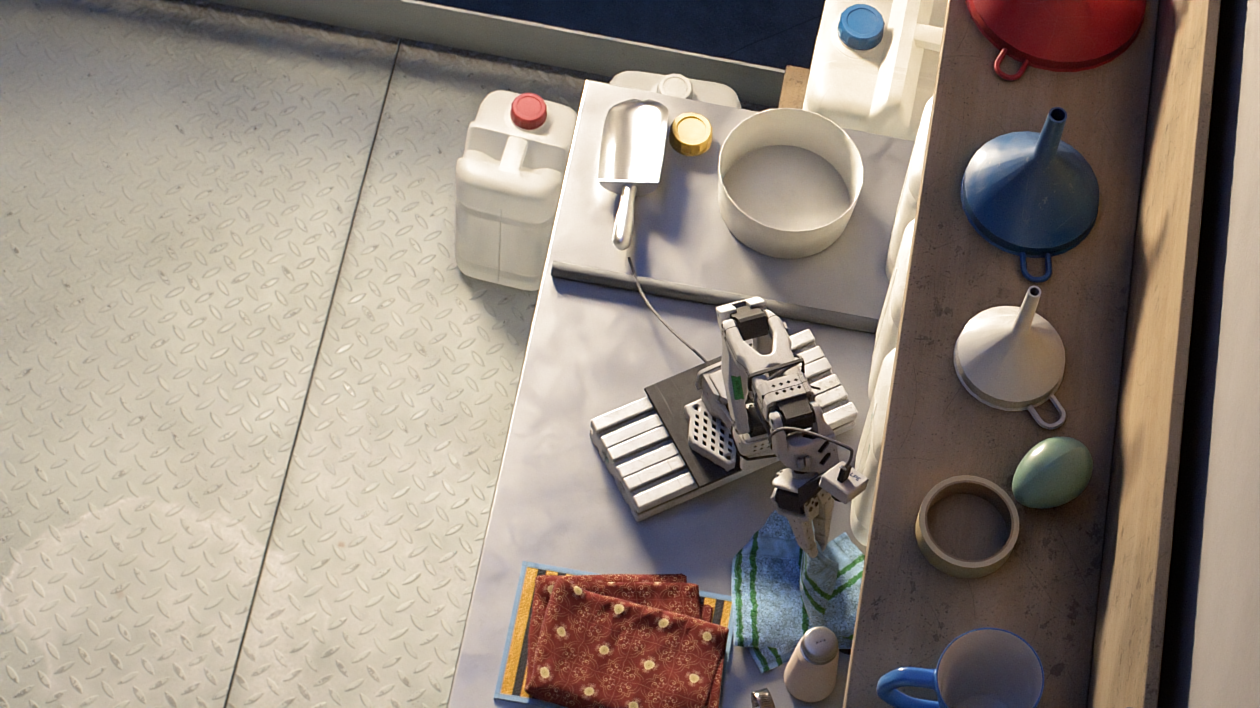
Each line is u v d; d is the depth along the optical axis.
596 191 3.404
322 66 4.393
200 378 4.113
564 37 4.389
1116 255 2.744
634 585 3.157
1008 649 2.433
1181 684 2.276
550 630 3.104
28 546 3.949
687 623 3.140
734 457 3.200
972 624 2.535
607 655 3.109
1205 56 2.540
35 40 4.327
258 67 4.373
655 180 3.399
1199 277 2.553
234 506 4.029
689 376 3.257
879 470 2.592
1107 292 2.723
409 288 4.239
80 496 3.997
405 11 4.374
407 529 4.058
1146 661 2.253
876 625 2.519
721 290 3.370
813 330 3.366
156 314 4.148
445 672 3.968
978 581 2.556
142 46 4.355
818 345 3.358
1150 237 2.660
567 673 3.087
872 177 3.481
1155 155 2.727
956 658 2.431
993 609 2.546
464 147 4.369
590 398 3.274
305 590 3.989
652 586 3.161
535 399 3.261
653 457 3.208
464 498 4.096
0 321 4.101
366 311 4.209
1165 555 2.299
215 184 4.265
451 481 4.105
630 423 3.231
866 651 2.506
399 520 4.063
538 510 3.197
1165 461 2.340
